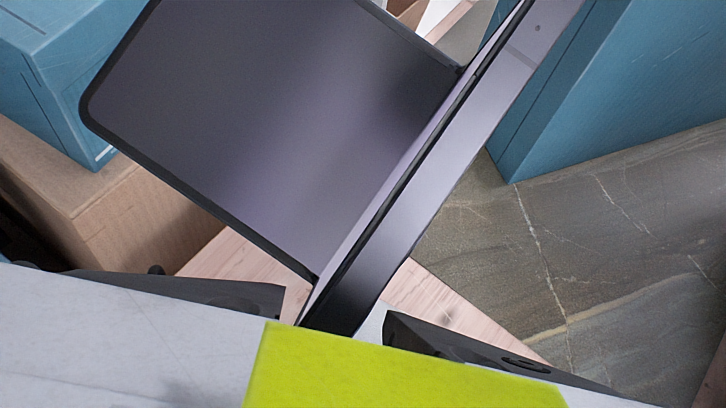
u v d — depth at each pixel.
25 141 0.344
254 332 0.072
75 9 0.266
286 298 0.382
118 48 0.223
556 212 0.439
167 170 0.222
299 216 0.223
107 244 0.373
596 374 0.385
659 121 0.449
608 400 0.080
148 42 0.223
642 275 0.424
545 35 0.112
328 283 0.112
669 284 0.423
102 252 0.374
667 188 0.463
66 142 0.322
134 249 0.405
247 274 0.386
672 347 0.401
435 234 0.417
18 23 0.258
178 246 0.458
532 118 0.390
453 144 0.112
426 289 0.398
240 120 0.223
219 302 0.095
